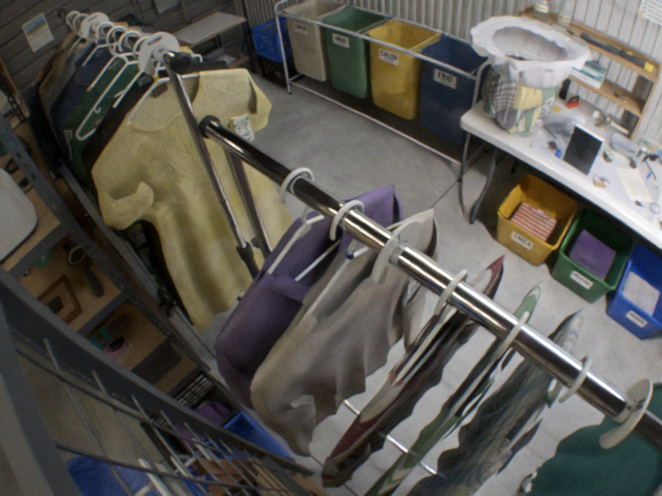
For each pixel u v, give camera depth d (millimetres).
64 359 280
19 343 2028
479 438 661
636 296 1827
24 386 150
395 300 906
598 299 1952
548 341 369
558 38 1493
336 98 3246
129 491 187
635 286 1863
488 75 1673
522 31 1600
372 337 902
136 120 798
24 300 227
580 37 1529
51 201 868
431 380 945
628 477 410
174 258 1087
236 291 1442
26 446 115
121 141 773
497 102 1637
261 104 1021
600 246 1975
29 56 2400
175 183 962
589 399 333
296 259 688
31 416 136
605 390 324
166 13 3214
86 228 1420
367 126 2982
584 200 2376
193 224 1076
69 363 287
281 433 781
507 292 2053
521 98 1544
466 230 2327
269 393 603
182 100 713
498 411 702
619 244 1971
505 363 503
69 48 1112
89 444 1650
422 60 2192
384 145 2834
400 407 750
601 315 1890
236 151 595
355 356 871
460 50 2272
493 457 419
